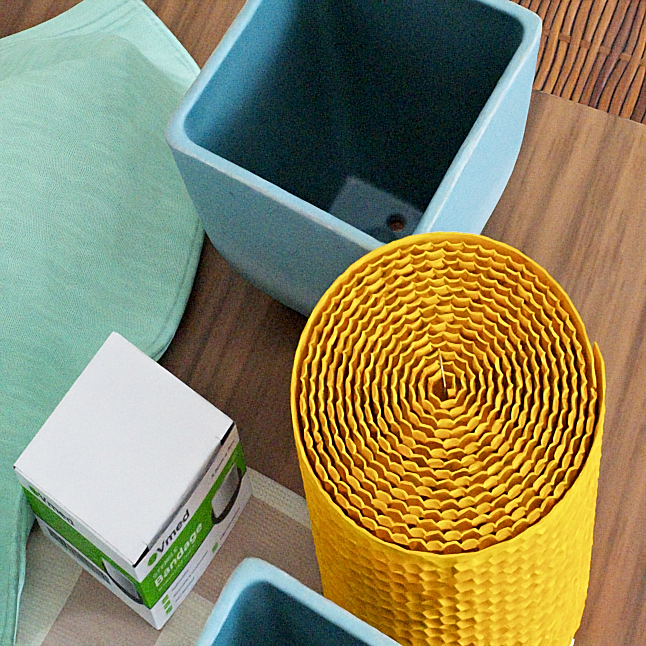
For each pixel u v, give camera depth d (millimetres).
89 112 561
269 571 435
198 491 505
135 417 513
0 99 558
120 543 495
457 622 452
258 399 562
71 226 557
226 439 509
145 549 540
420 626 458
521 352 445
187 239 577
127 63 571
